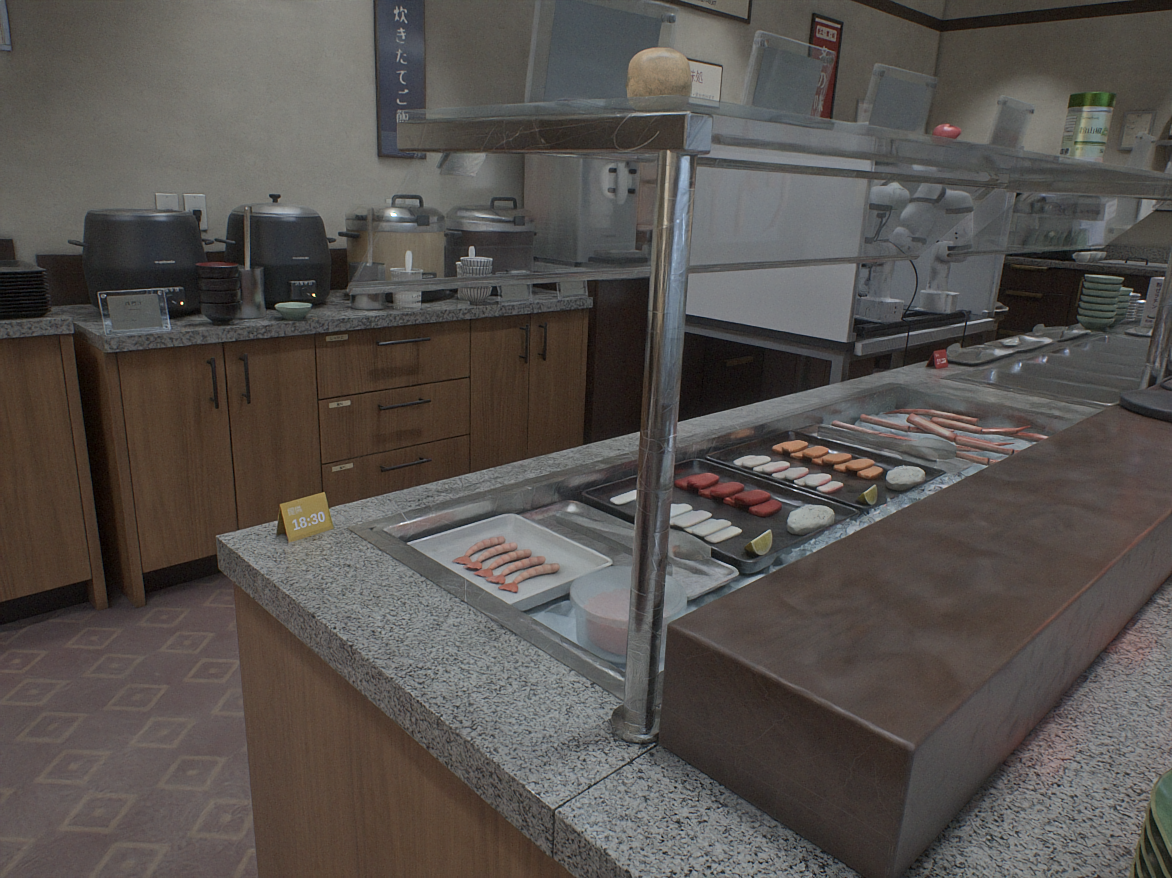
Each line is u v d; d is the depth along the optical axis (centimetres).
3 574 223.0
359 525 96.4
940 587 65.1
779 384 458.7
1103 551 73.3
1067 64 561.3
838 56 530.0
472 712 63.8
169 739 189.2
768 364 446.6
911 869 50.7
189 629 234.6
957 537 74.9
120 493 234.5
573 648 72.8
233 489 256.5
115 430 229.3
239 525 260.5
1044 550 73.0
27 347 214.8
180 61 275.5
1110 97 103.6
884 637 57.4
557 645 73.2
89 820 164.9
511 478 114.4
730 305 326.4
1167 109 526.5
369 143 327.8
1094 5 544.9
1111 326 284.2
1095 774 59.9
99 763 180.7
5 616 232.9
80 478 230.6
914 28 589.1
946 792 52.2
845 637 57.1
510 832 60.4
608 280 348.5
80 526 233.4
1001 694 55.7
